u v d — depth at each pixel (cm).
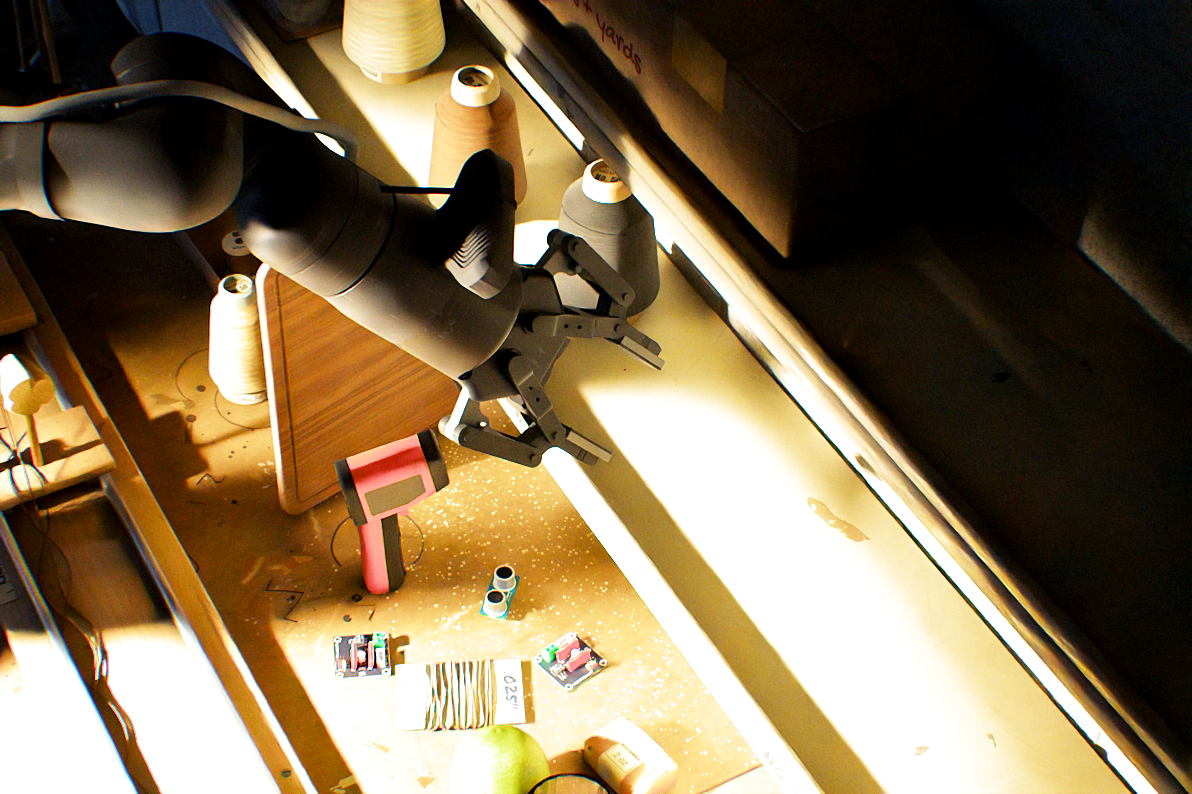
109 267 199.1
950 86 102.9
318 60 165.4
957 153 106.2
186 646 165.2
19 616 166.9
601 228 138.0
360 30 159.8
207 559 174.3
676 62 107.4
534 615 170.9
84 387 184.8
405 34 159.4
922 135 103.9
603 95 115.1
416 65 161.3
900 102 101.8
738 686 122.2
